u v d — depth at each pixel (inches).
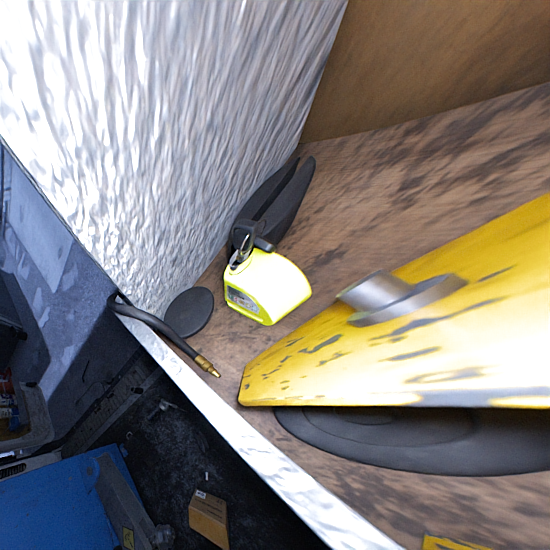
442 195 6.54
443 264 4.96
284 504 19.39
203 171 7.04
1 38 4.35
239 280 7.19
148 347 7.25
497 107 6.56
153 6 5.01
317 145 8.31
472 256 4.63
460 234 6.25
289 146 8.52
